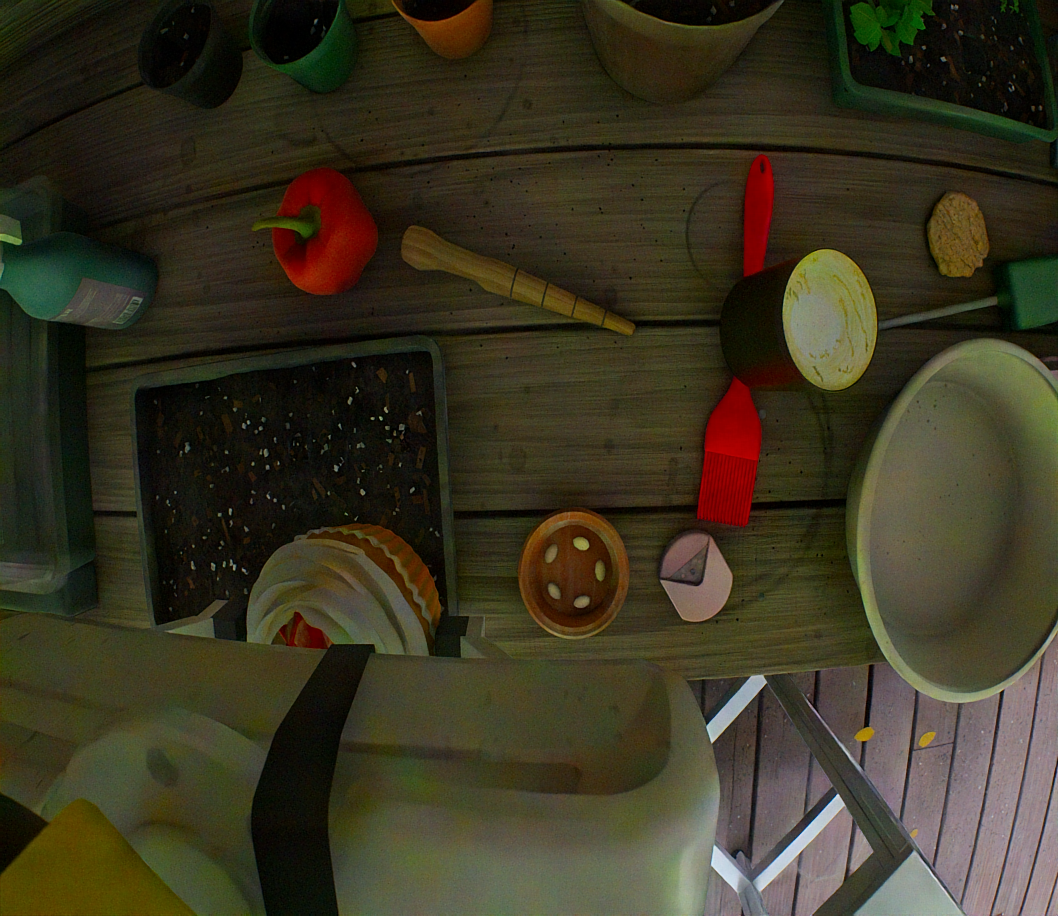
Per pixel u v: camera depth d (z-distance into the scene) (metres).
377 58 0.492
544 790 0.105
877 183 0.463
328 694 0.111
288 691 0.126
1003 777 1.304
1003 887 1.317
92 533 0.531
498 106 0.486
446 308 0.499
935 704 1.314
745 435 0.473
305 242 0.443
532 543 0.485
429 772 0.108
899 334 0.468
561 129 0.483
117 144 0.518
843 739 1.339
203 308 0.518
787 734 1.349
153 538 0.487
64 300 0.412
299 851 0.074
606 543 0.489
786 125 0.467
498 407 0.500
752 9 0.343
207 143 0.510
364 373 0.459
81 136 0.522
